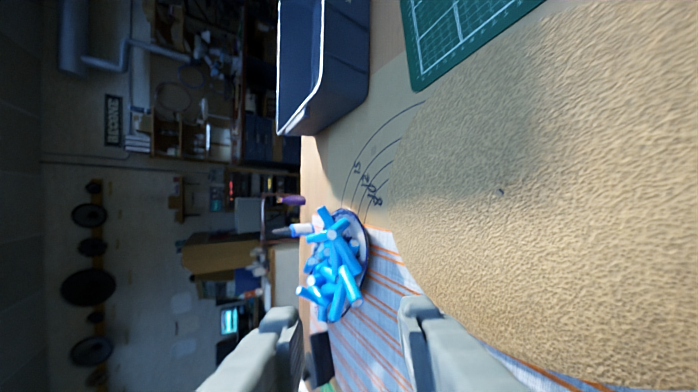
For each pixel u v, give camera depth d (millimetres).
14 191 1725
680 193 108
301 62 550
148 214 2483
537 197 159
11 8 1645
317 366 433
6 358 1650
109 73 2239
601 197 131
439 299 229
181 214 2470
